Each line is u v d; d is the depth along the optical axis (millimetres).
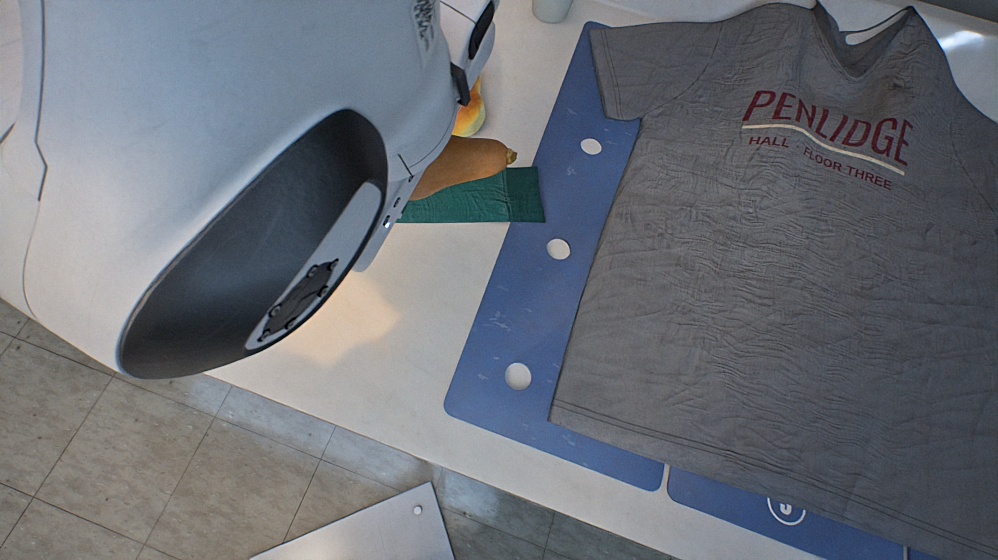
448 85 209
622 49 641
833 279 526
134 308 116
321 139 128
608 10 682
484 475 438
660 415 457
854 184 574
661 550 423
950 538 430
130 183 106
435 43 163
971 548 428
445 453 444
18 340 1241
